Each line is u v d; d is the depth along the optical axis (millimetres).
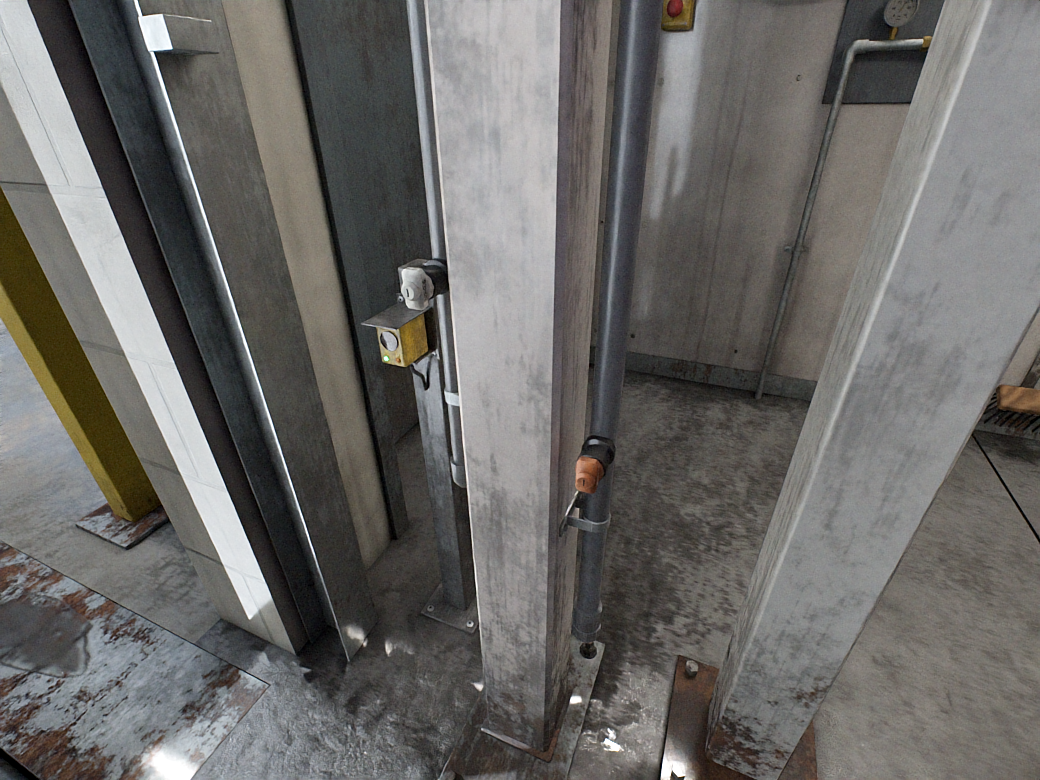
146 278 559
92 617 991
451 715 823
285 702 844
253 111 639
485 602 595
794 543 507
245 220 551
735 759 720
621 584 1044
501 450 464
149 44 427
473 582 994
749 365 1700
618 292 385
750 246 1525
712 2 1288
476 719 773
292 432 672
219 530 788
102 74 476
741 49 1309
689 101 1410
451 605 995
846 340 435
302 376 673
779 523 560
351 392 925
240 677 882
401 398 1461
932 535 1148
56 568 1100
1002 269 338
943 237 343
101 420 1096
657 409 1642
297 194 728
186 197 563
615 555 1112
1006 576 1045
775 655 591
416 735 797
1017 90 295
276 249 596
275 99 665
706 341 1721
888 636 932
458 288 397
